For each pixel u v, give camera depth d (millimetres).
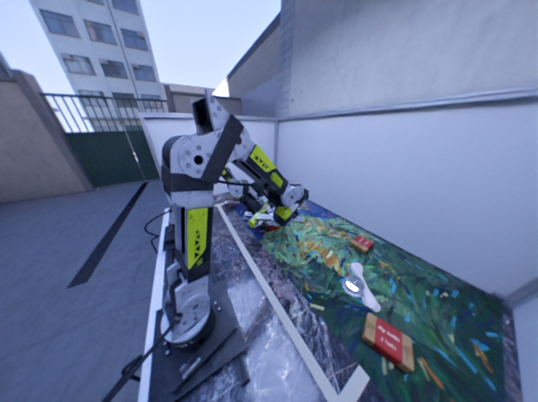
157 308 360
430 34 379
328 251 552
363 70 548
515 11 272
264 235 645
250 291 409
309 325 329
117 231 1994
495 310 338
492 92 298
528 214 303
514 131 295
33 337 878
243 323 334
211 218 200
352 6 516
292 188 336
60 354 813
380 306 362
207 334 269
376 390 233
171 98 3614
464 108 347
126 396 685
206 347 263
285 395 231
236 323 314
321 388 238
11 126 2493
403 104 441
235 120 173
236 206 897
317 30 659
